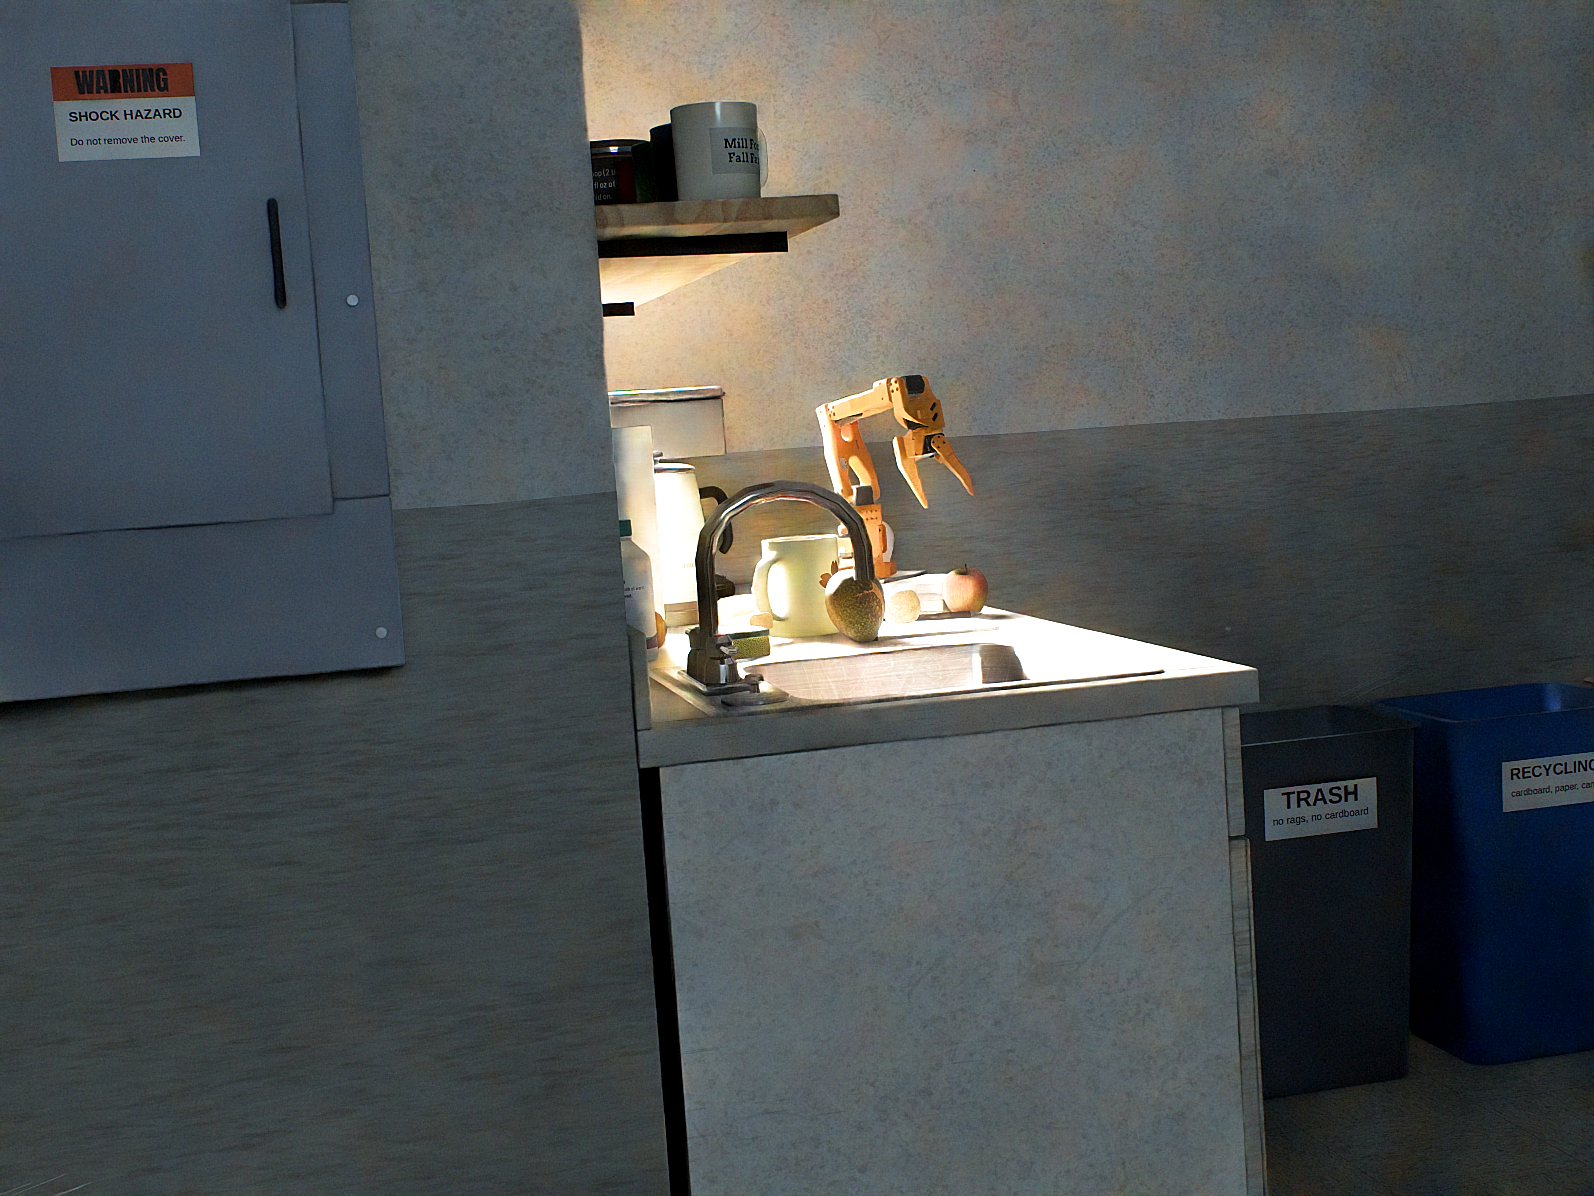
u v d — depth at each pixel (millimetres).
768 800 1955
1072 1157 2046
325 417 1737
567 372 1885
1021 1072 2028
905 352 3607
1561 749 3502
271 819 1852
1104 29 3649
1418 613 3855
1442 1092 3427
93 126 1681
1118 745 2029
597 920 1923
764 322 3549
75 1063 1828
